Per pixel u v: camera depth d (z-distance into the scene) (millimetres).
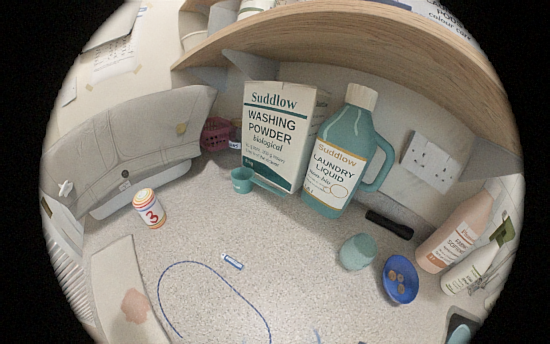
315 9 60
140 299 96
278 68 346
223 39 146
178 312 114
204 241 220
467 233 104
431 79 84
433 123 174
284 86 234
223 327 119
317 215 314
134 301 87
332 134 222
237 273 190
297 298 171
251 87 274
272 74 350
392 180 298
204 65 361
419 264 206
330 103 318
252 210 298
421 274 189
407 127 223
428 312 108
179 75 373
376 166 314
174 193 292
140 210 169
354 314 148
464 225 112
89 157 84
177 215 247
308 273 206
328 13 60
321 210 306
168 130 217
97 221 147
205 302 141
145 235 189
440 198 214
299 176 340
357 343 105
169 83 361
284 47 194
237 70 440
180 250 194
